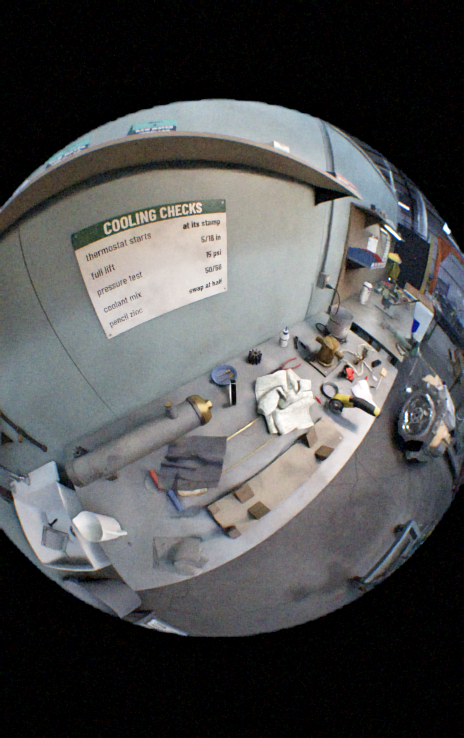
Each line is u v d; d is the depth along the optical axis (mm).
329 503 1132
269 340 1063
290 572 751
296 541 958
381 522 823
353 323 1204
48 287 318
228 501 542
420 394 1096
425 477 899
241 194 436
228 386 872
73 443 677
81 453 609
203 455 611
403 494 920
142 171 254
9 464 423
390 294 1170
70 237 279
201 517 516
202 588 699
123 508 516
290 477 581
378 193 679
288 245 693
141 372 699
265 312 905
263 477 592
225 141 154
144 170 254
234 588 696
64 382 506
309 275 916
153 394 814
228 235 532
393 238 1405
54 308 363
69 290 366
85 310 432
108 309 472
